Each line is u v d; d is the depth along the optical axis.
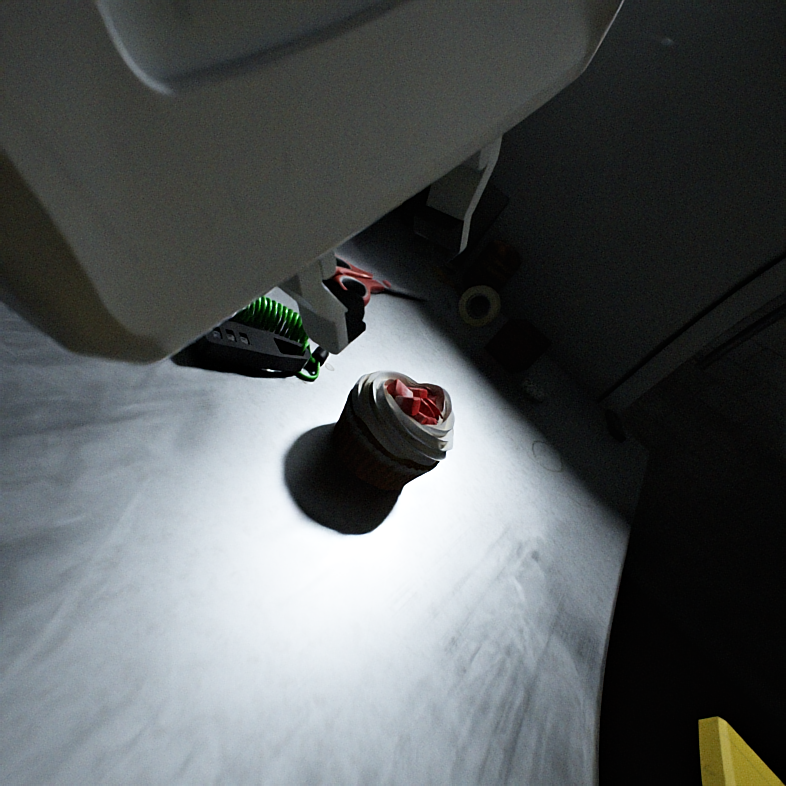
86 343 0.073
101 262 0.067
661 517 2.307
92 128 0.060
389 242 0.677
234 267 0.086
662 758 1.624
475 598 0.224
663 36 0.694
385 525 0.222
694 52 0.678
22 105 0.057
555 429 0.505
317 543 0.189
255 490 0.189
